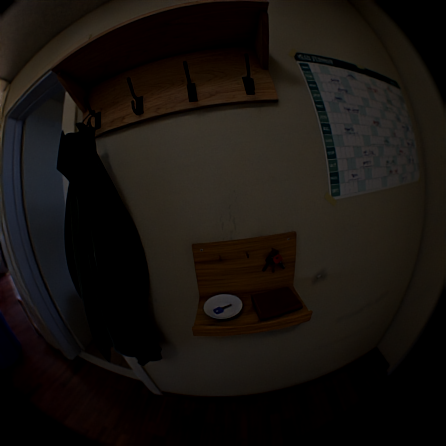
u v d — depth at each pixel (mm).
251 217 408
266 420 258
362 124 325
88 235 332
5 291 1284
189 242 437
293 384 433
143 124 429
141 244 459
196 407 452
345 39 279
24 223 759
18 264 636
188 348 478
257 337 434
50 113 1127
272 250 379
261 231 407
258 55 337
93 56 294
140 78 401
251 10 208
